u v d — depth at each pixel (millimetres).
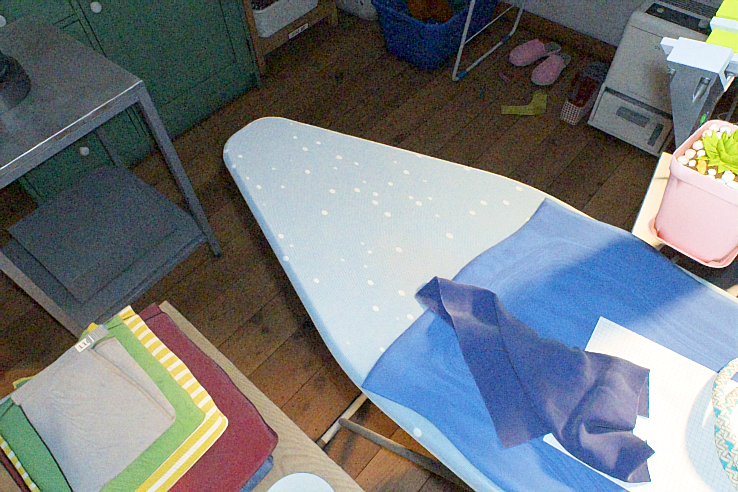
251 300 1686
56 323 1662
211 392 681
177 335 732
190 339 782
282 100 2252
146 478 546
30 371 1570
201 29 1927
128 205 1604
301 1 2327
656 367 575
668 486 506
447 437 540
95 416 560
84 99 1182
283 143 802
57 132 1121
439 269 660
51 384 583
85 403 568
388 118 2162
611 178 1931
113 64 1255
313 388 1509
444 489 1342
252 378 1533
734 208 390
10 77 1165
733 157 395
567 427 535
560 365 570
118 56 1736
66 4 1533
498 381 571
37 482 544
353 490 654
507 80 2269
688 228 432
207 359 709
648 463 518
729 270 688
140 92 1228
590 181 1926
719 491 501
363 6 2511
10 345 1622
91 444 543
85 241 1529
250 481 642
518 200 721
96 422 557
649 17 1658
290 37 2365
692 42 427
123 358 604
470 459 526
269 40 2288
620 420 526
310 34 2529
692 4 1679
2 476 678
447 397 564
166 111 1994
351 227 704
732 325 600
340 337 611
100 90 1199
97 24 1630
